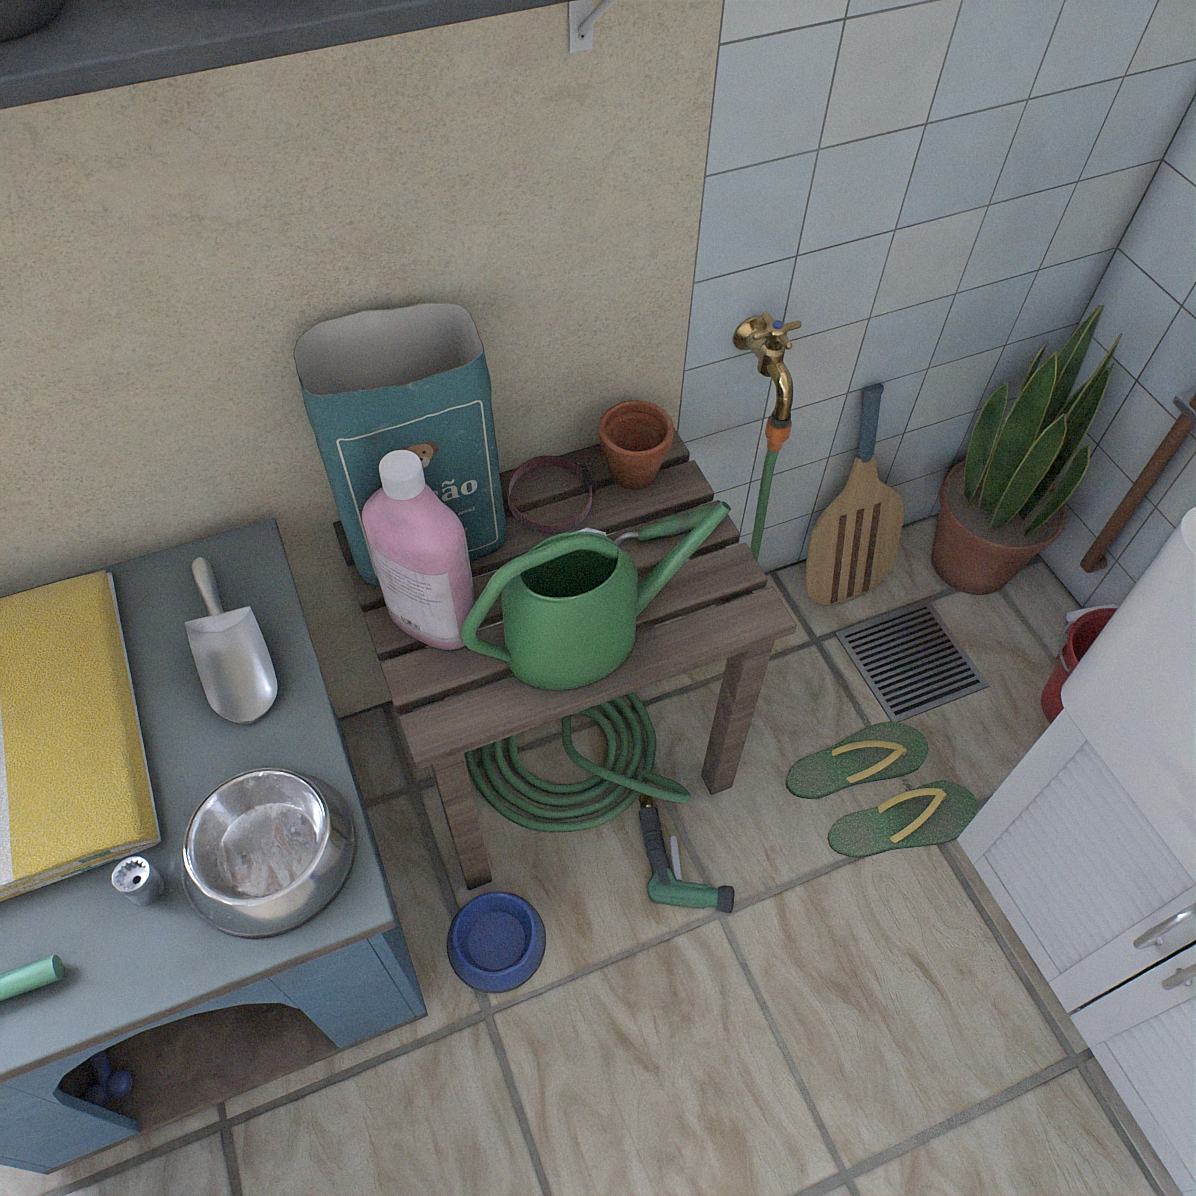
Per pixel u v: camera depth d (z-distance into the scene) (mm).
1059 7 1162
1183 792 1017
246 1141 1381
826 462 1717
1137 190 1474
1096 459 1744
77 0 697
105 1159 1368
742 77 1071
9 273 933
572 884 1589
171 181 925
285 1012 1429
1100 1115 1412
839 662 1825
